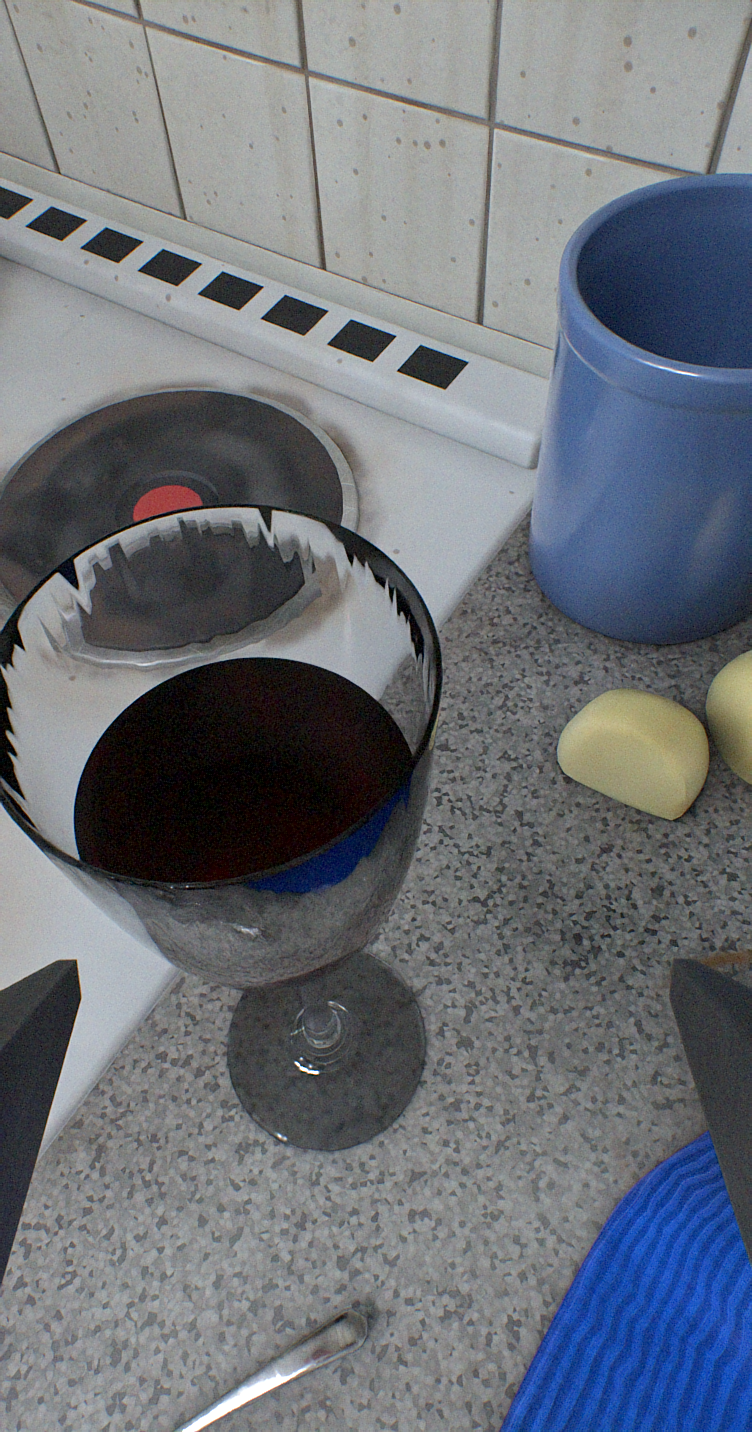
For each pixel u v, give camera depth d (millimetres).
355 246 558
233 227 601
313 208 556
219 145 562
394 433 542
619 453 356
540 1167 327
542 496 417
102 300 621
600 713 381
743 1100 105
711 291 400
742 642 431
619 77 418
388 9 453
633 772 383
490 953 366
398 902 379
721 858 379
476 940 369
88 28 558
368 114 494
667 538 377
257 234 594
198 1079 350
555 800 397
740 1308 286
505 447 515
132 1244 324
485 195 492
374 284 570
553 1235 317
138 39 543
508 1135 333
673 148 425
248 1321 311
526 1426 289
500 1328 305
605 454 361
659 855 382
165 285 588
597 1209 320
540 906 374
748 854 379
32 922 405
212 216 604
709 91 403
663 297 404
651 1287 303
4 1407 305
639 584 401
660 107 417
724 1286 289
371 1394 299
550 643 438
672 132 421
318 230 566
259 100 525
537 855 385
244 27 500
